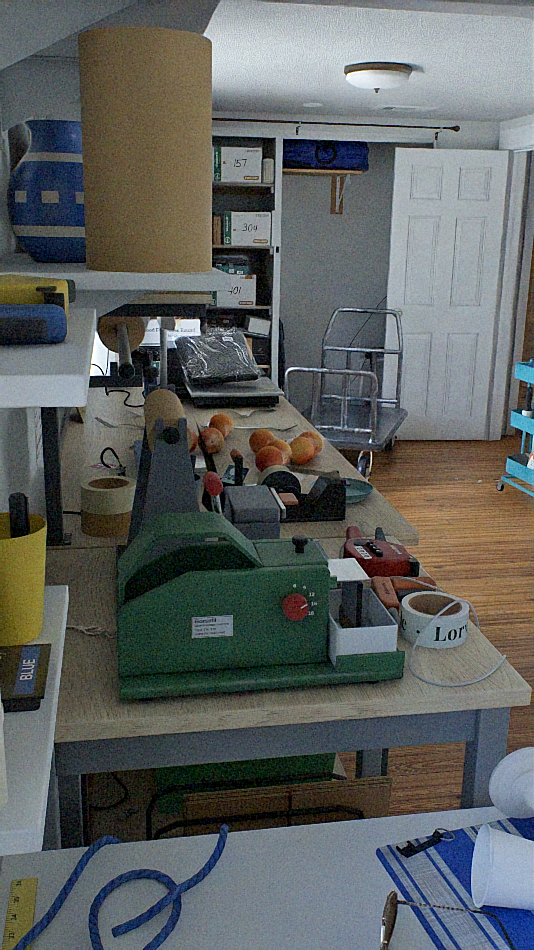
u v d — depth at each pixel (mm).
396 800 2360
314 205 6473
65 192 1137
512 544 4299
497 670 1248
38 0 956
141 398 3138
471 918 955
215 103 5306
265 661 1192
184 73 953
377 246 6634
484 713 1224
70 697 1156
